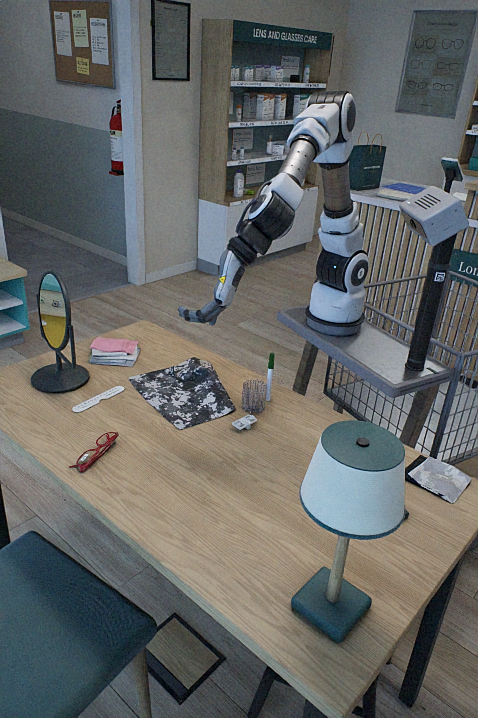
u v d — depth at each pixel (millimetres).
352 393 1879
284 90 4655
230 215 4255
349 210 1444
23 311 3177
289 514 1119
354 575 997
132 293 4076
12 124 5038
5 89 4932
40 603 1229
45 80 4515
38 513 2105
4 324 3224
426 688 1610
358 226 1500
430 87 4693
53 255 4703
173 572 978
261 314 3889
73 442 1280
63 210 4941
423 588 983
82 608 1224
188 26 3741
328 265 1553
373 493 739
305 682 821
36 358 1612
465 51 4444
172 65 3764
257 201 1066
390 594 966
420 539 1084
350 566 1014
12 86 4847
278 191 1081
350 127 1278
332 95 1250
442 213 1202
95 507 1104
